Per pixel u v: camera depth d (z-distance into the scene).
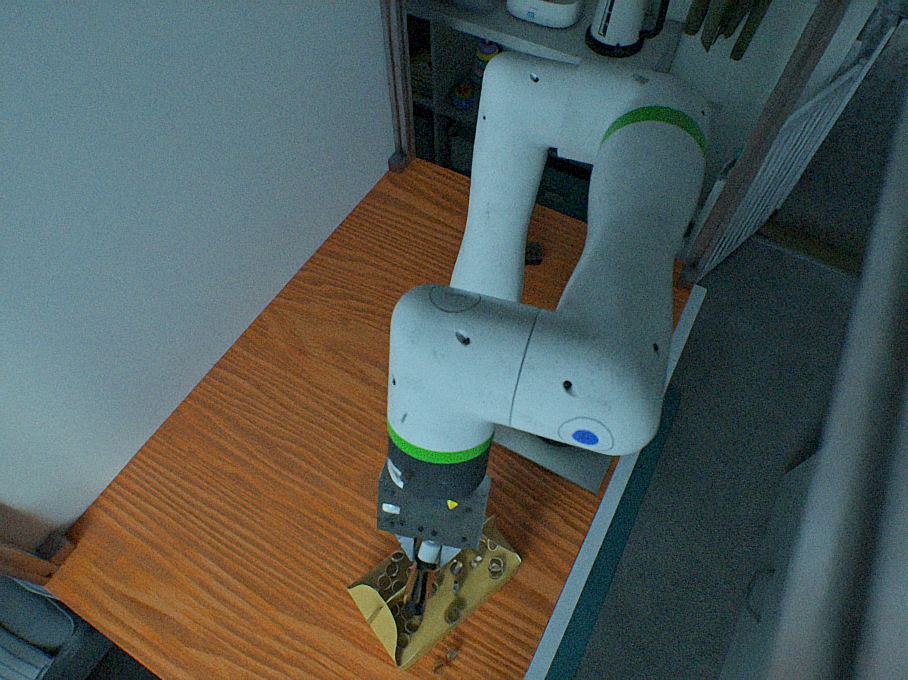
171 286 1.025
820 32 0.862
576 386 0.435
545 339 0.448
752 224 2.288
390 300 1.318
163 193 0.924
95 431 1.009
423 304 0.473
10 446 0.868
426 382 0.471
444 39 2.063
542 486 1.091
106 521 1.059
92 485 1.058
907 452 0.080
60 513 1.016
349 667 0.935
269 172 1.128
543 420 0.453
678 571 1.718
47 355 0.859
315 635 0.959
